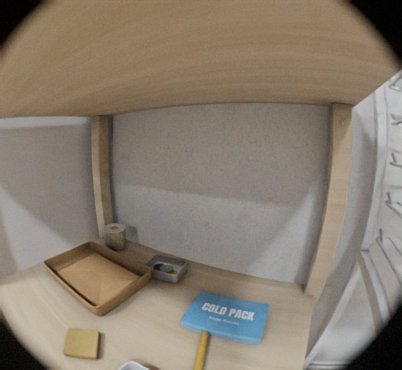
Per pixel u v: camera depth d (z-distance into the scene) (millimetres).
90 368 160
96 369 161
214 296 318
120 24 91
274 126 354
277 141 357
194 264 447
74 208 530
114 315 273
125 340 225
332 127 263
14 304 220
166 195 489
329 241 287
